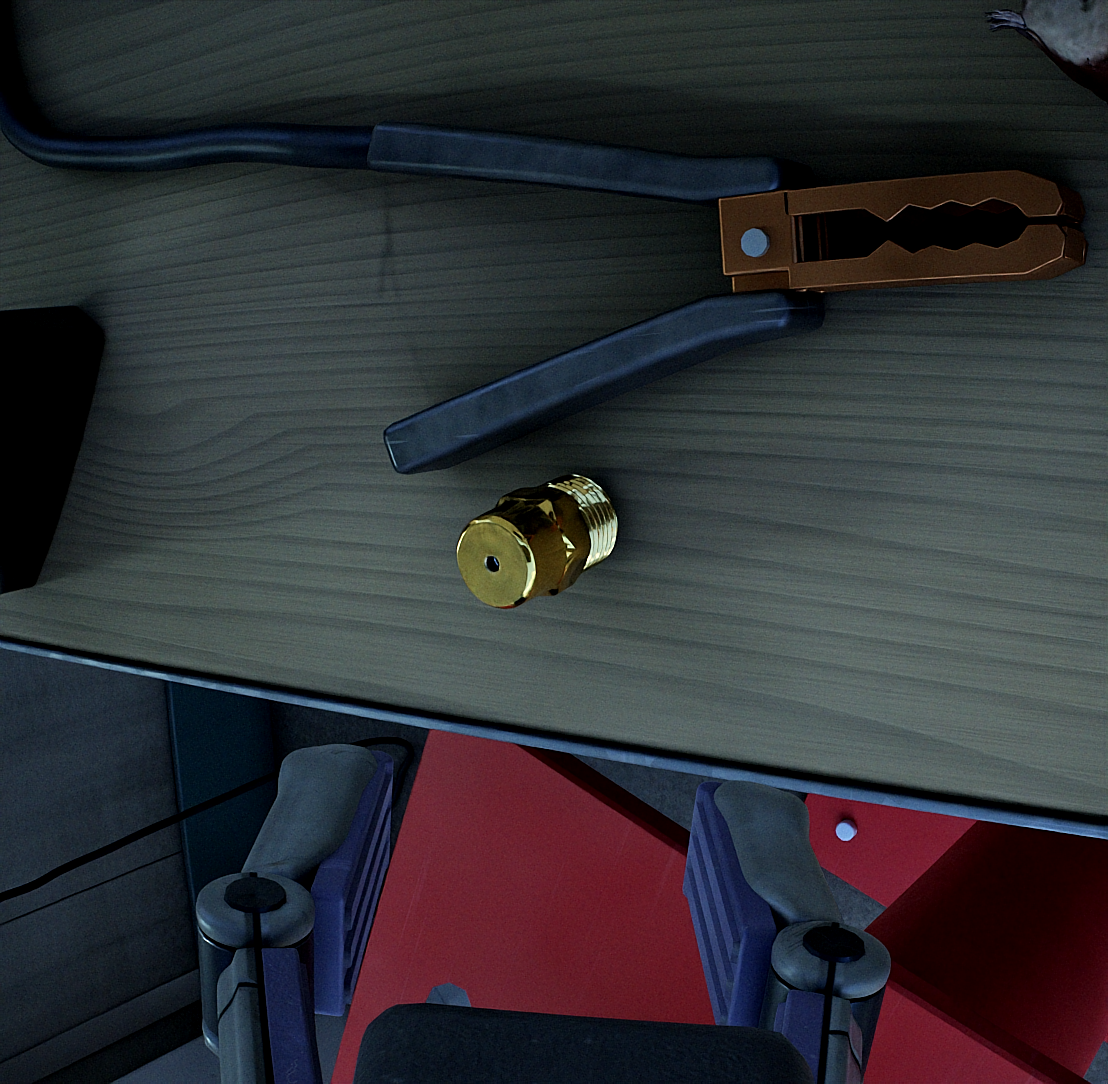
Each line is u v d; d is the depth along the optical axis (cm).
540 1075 6.4
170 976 156.2
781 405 28.4
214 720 158.1
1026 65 24.3
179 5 34.3
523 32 29.3
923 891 69.2
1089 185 24.3
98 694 143.2
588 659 32.0
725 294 26.5
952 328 26.3
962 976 59.2
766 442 28.7
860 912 133.0
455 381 32.1
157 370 37.2
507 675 33.2
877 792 29.1
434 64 30.6
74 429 38.8
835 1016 12.7
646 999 42.4
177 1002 157.0
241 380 35.6
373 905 15.7
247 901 12.8
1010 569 26.8
